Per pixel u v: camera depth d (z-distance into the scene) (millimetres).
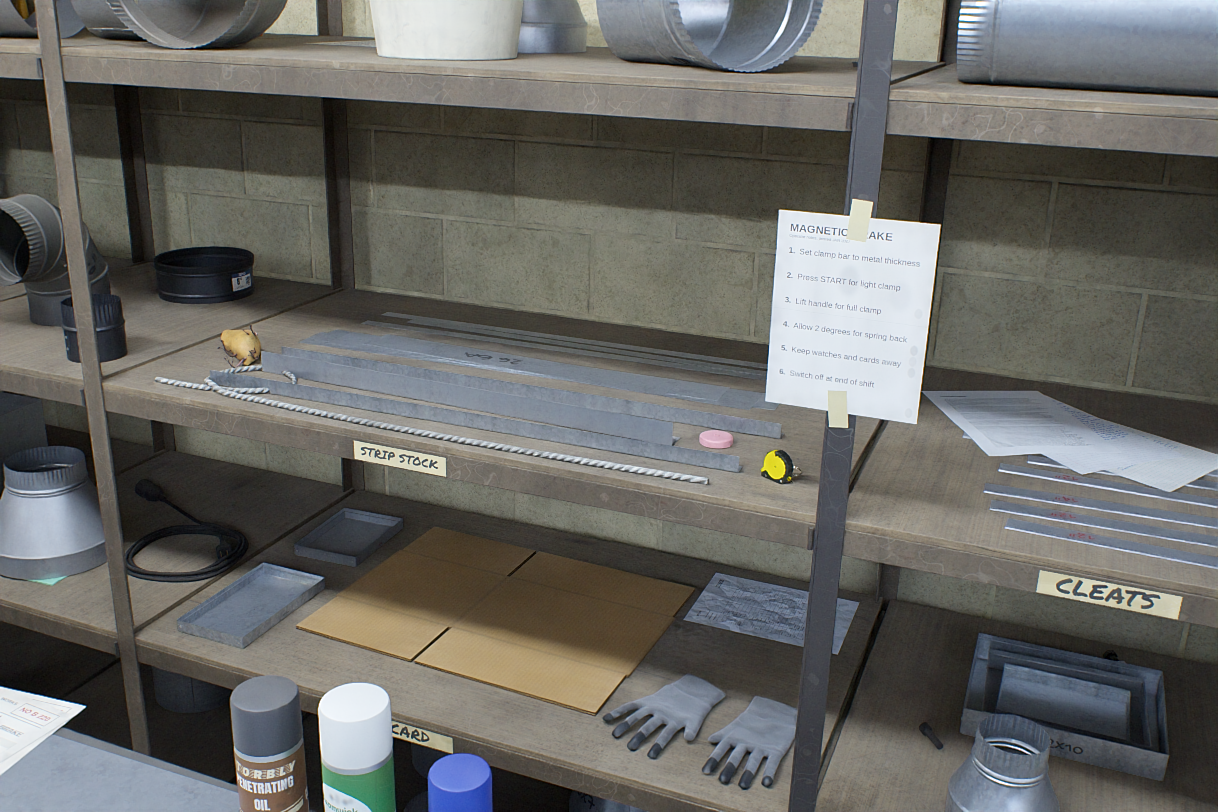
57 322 2239
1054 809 1622
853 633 2173
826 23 2075
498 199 2436
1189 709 1960
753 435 1773
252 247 2722
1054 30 1324
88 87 2769
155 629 2125
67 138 1794
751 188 2219
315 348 2145
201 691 2677
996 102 1272
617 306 2403
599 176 2332
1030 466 1681
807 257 1399
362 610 2193
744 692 1980
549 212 2400
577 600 2250
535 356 2131
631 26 1608
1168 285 1988
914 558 1469
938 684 2016
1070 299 2057
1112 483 1622
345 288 2587
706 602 2270
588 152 2325
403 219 2540
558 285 2441
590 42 2255
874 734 1874
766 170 2197
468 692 1960
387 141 2496
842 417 1443
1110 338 2051
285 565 2373
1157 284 1994
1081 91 1369
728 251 2276
